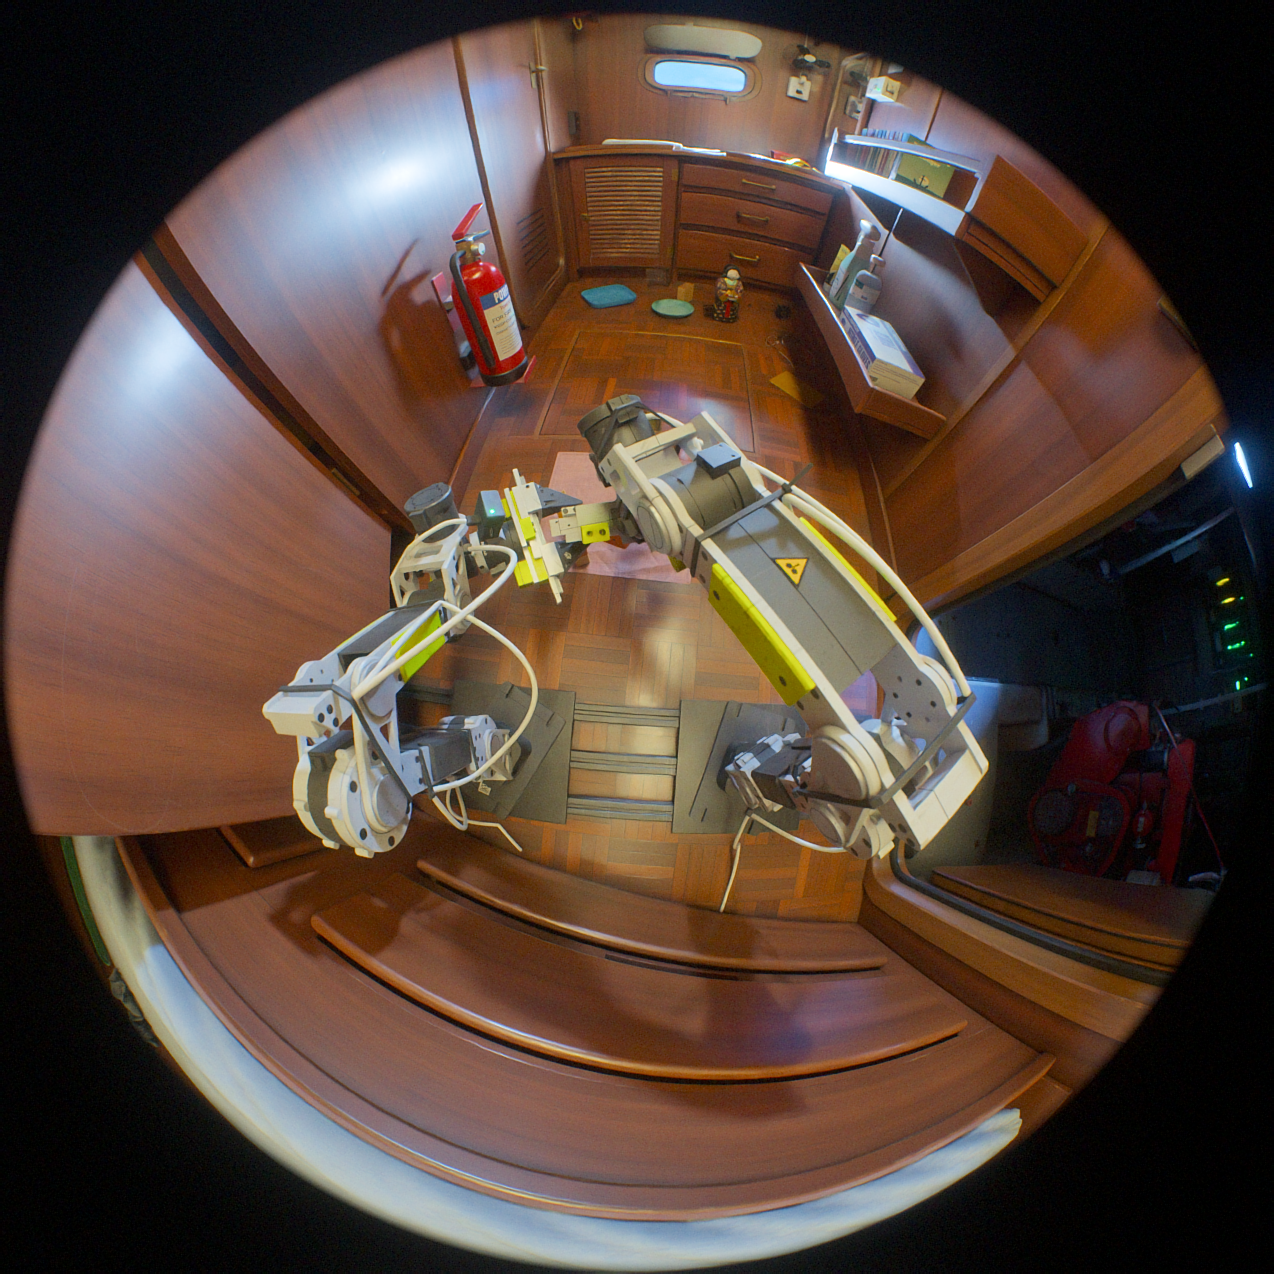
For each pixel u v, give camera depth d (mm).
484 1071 119
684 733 587
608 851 574
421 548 378
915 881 443
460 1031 153
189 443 119
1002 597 1301
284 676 265
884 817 146
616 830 583
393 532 700
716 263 857
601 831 583
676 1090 136
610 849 575
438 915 287
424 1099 69
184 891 82
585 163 447
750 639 195
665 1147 70
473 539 425
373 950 185
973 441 367
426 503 350
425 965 202
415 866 388
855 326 462
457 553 374
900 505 607
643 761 583
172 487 111
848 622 172
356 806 183
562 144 390
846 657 165
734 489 212
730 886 546
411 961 198
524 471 748
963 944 243
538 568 458
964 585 430
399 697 633
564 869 565
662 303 923
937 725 155
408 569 361
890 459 625
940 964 268
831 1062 144
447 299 431
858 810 158
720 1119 99
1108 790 372
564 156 401
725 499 212
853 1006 230
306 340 215
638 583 684
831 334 508
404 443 497
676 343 869
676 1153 64
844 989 270
